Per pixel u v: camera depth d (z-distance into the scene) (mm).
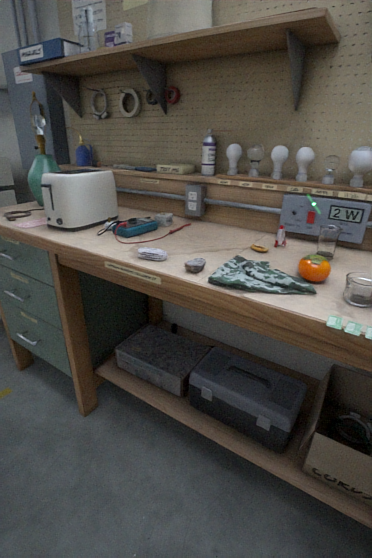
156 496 1098
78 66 1228
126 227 983
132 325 1610
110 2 1221
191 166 1238
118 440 1306
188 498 1094
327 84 924
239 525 1015
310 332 575
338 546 960
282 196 1007
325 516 1041
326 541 973
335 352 609
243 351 1523
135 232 1005
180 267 775
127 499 1087
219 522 1023
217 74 1095
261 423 1000
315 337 573
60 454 1239
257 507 1068
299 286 645
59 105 1609
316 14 692
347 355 597
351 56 893
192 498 1094
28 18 1543
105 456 1237
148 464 1210
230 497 1099
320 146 997
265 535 989
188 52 1011
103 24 1275
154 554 938
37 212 1316
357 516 843
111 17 1243
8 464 1193
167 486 1132
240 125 1117
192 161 1282
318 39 843
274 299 628
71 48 1172
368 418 1147
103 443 1291
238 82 1066
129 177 1345
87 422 1387
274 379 1098
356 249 932
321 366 1330
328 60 900
